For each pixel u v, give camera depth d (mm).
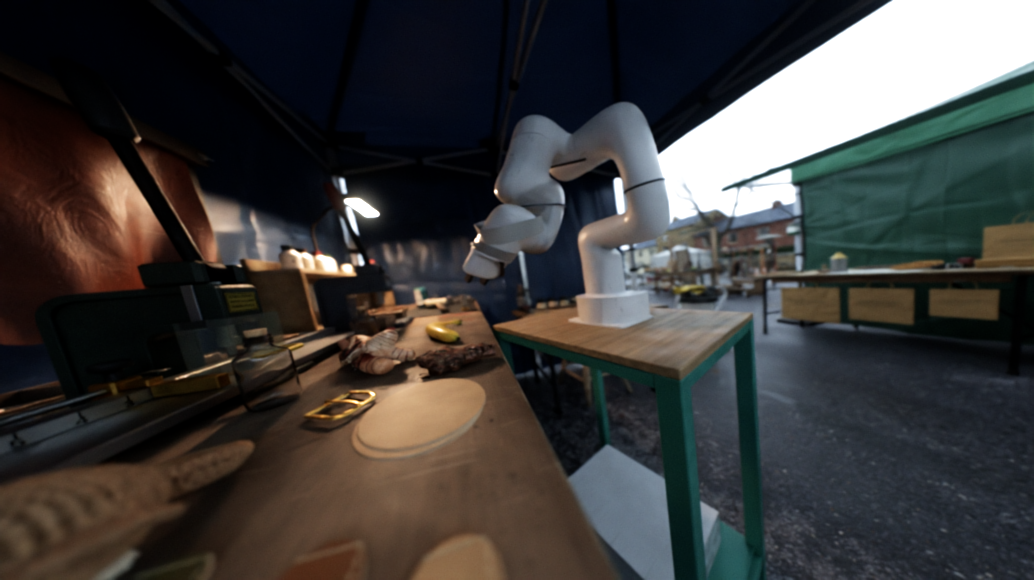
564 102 1274
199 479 110
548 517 94
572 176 432
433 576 76
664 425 249
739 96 1013
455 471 121
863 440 858
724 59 1034
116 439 149
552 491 105
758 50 905
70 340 225
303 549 90
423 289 1042
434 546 87
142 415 179
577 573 76
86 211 354
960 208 1534
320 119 1194
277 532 98
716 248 4754
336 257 1221
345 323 594
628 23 975
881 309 1524
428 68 1031
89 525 73
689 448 239
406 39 930
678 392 230
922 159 1635
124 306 232
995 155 1415
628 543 451
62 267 323
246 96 819
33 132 326
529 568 78
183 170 502
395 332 313
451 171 1494
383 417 170
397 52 968
